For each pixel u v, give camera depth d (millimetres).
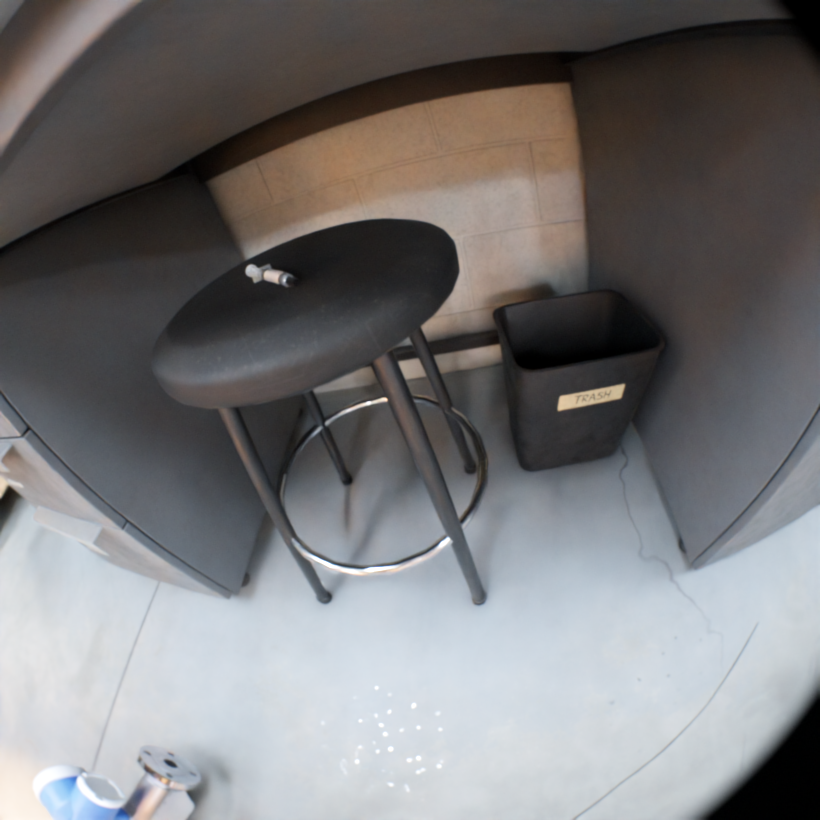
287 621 563
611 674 280
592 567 440
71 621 628
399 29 184
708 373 303
